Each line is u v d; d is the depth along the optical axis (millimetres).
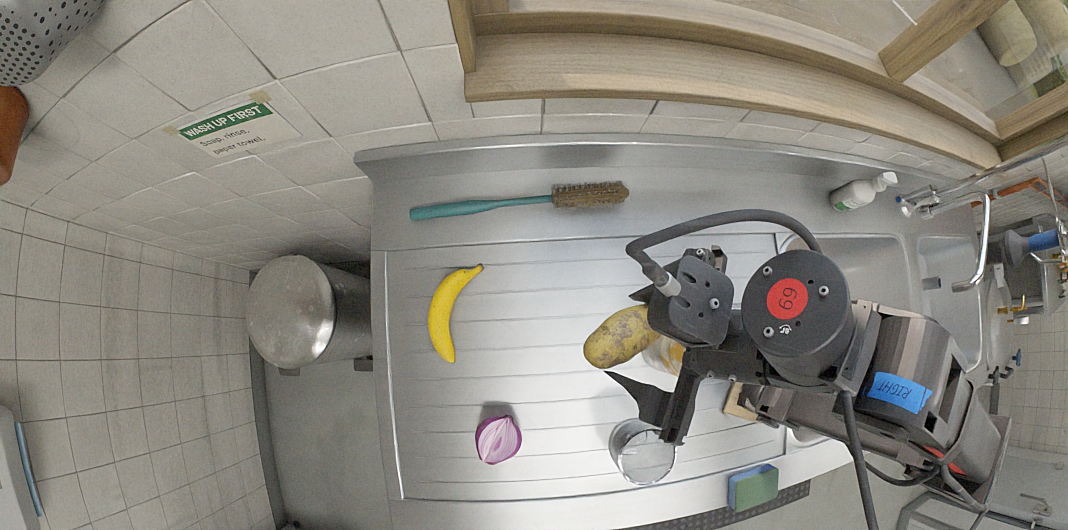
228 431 1105
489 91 374
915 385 122
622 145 530
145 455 664
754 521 1328
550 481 553
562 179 611
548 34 385
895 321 148
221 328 1164
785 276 169
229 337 1208
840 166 553
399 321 586
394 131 487
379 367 571
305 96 367
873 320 150
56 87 150
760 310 173
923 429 112
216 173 500
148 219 615
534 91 377
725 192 610
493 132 520
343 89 371
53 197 343
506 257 600
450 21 292
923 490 1290
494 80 376
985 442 119
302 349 861
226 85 302
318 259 1293
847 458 541
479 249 602
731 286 215
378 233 599
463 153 535
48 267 402
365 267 1482
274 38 260
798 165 571
